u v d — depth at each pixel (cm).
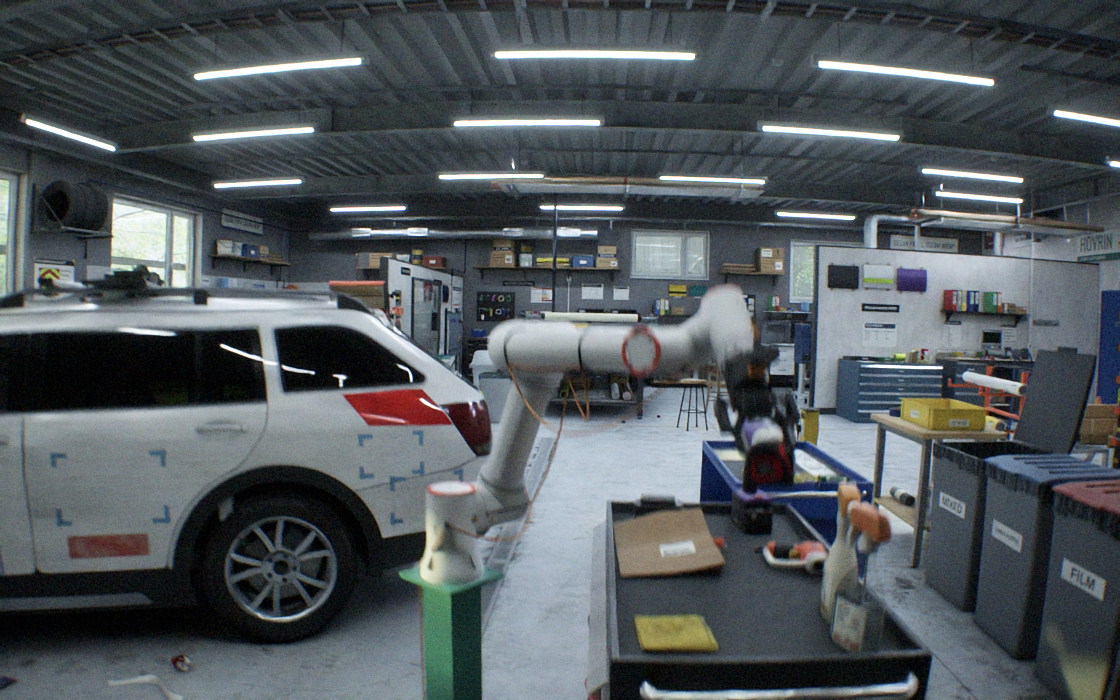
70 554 228.5
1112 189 825.3
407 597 328.8
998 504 273.3
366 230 1365.5
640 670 96.4
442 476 300.7
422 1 392.9
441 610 157.6
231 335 269.9
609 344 122.7
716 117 722.5
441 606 157.5
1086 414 728.2
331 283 509.9
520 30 533.8
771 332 1385.4
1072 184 914.8
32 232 693.6
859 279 985.2
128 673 228.9
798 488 231.2
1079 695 200.9
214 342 269.0
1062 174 864.9
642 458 679.5
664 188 778.7
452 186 1145.3
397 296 546.1
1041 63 507.8
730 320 117.1
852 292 987.2
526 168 1092.8
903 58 534.7
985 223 836.8
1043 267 961.9
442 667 158.7
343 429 276.2
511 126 730.0
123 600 239.8
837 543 114.8
